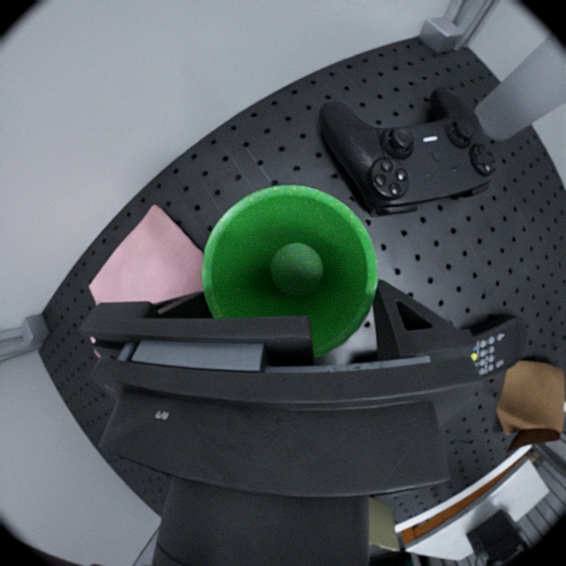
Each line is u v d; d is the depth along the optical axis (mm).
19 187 105
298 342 58
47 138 96
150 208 227
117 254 235
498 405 189
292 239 192
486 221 185
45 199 136
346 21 133
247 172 212
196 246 215
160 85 126
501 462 192
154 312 79
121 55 84
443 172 149
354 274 125
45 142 97
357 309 110
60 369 270
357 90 192
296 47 151
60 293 256
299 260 205
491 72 160
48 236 172
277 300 185
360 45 173
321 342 114
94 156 144
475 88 169
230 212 111
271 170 210
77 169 141
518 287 183
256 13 102
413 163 151
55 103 80
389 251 202
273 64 163
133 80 108
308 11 113
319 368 57
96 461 260
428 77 178
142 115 142
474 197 185
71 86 79
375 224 202
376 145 152
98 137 131
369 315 208
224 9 89
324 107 168
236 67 148
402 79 184
